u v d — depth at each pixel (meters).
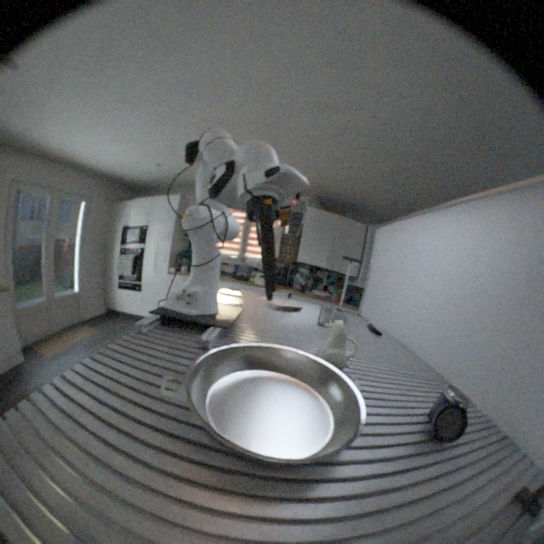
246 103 0.639
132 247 2.399
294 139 1.046
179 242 2.575
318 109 0.592
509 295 0.222
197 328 0.609
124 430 0.198
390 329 1.093
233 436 0.233
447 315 0.574
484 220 0.272
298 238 2.693
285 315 1.000
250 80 0.409
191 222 0.487
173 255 2.526
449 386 0.277
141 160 1.414
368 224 2.438
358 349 0.694
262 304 1.172
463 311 0.469
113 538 0.064
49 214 1.078
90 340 1.872
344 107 0.497
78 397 0.210
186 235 2.620
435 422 0.242
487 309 0.332
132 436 0.199
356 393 0.281
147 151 1.235
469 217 0.350
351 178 1.458
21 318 1.103
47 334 1.580
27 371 0.932
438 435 0.223
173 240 2.381
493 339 0.297
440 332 0.616
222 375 0.363
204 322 0.570
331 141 0.934
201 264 0.587
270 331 0.709
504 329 0.248
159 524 0.099
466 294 0.449
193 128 0.948
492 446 0.144
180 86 0.415
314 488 0.169
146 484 0.137
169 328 0.566
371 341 0.854
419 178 0.861
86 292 2.279
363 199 1.861
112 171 1.507
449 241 0.521
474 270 0.388
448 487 0.115
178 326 0.596
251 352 0.411
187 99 0.557
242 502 0.146
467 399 0.222
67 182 1.085
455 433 0.192
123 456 0.167
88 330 2.094
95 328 2.207
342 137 0.830
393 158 0.809
